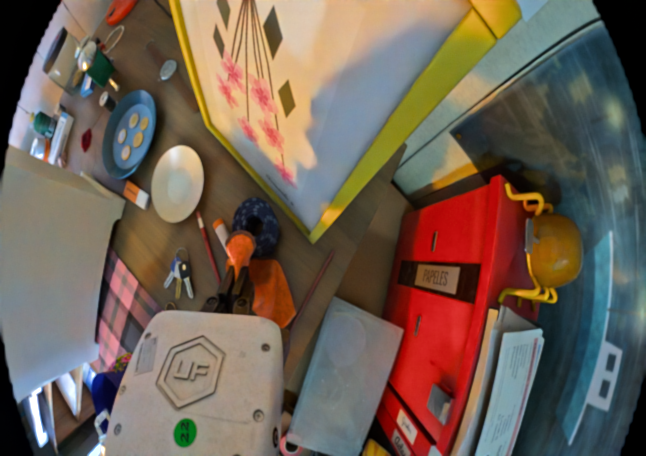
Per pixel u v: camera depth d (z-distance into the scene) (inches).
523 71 6.60
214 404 3.42
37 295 4.44
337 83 4.49
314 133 6.39
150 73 11.57
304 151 7.50
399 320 18.66
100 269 10.24
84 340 9.10
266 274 12.04
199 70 8.19
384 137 4.37
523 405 9.06
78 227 7.52
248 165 12.54
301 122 6.43
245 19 4.53
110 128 10.52
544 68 5.39
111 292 11.27
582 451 4.62
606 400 4.27
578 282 9.13
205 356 4.20
